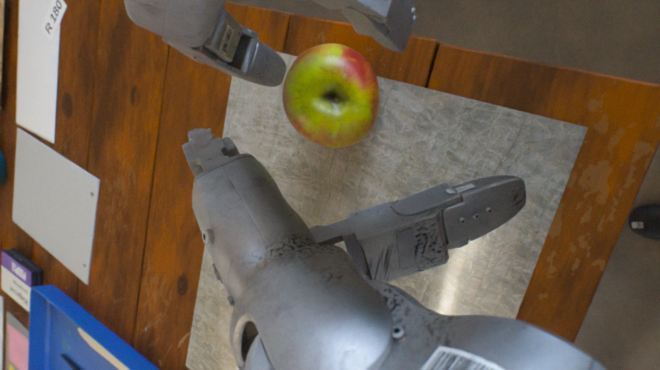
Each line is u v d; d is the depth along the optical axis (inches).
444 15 42.99
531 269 11.72
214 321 18.82
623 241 36.96
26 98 25.76
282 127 15.74
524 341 3.92
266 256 6.38
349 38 13.99
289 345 4.70
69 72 23.05
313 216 15.41
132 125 20.59
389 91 13.38
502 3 40.07
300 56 12.22
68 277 25.38
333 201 14.89
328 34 14.39
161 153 19.66
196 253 19.08
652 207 35.09
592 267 10.99
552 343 3.87
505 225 11.96
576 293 11.25
